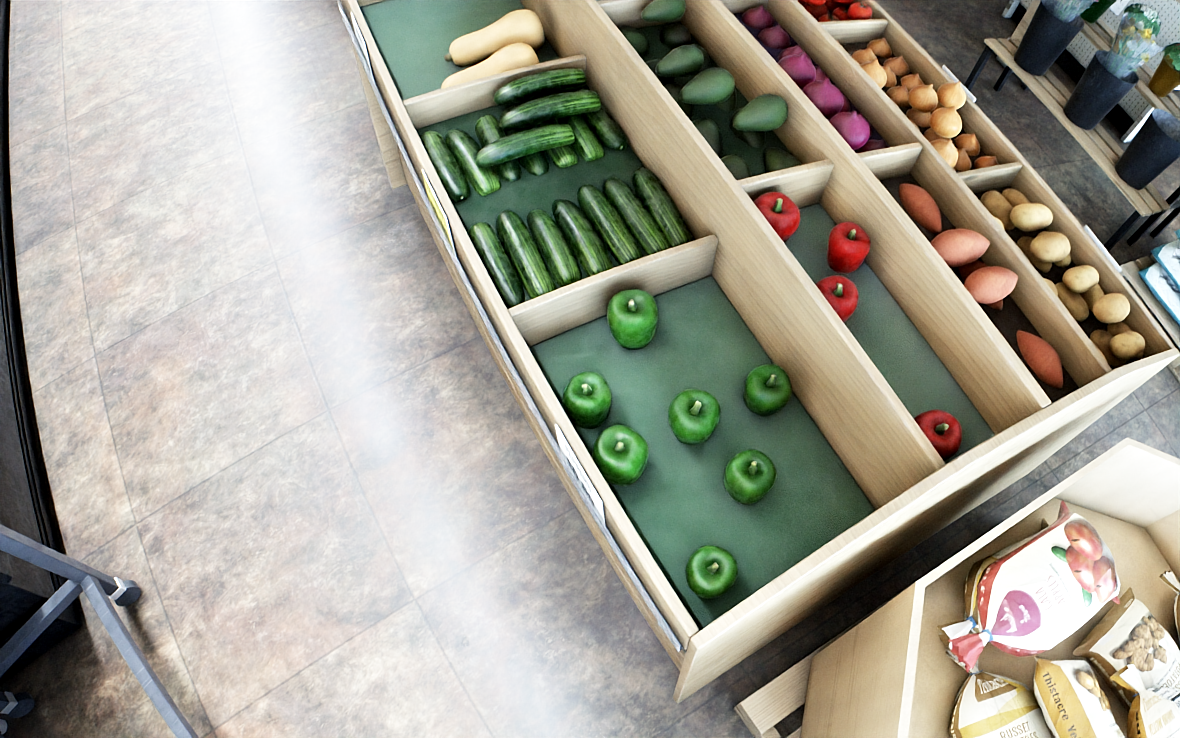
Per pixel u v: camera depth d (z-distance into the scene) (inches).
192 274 49.02
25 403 37.41
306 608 49.26
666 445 40.28
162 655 41.71
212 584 45.40
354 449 54.42
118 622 35.44
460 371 60.89
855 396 39.43
